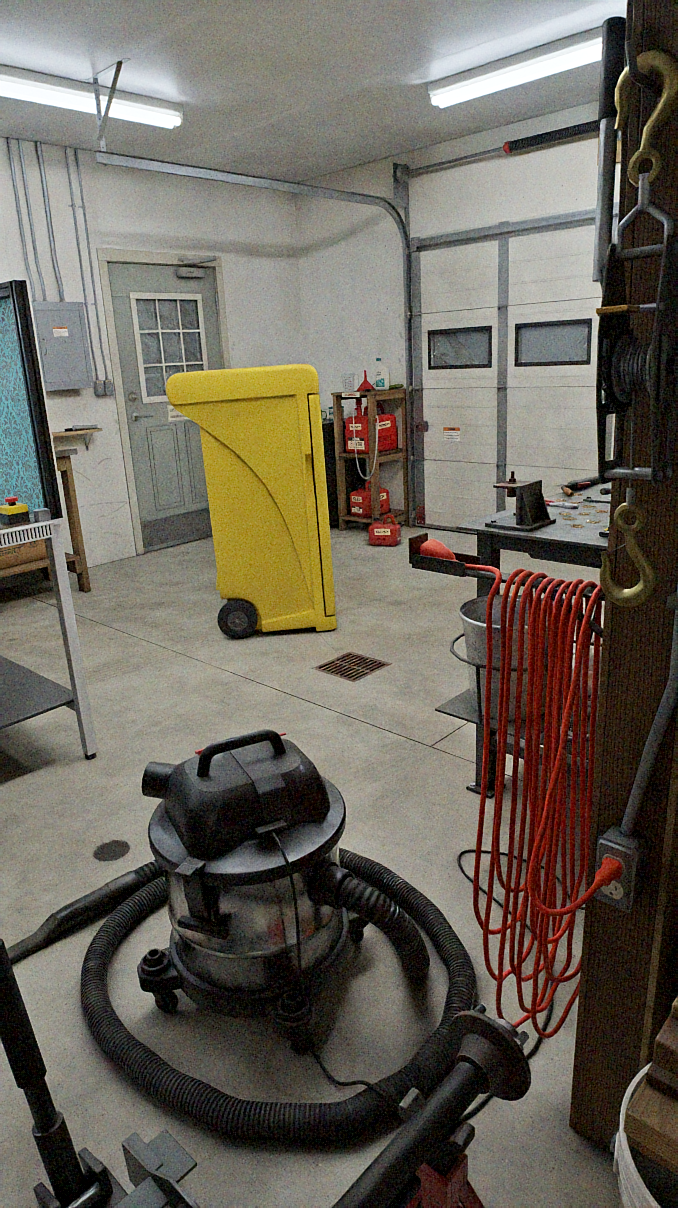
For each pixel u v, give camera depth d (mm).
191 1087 1372
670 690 966
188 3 2944
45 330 4728
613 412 883
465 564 1196
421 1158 934
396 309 5741
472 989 1574
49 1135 1099
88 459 5236
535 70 3594
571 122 4512
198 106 4150
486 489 5545
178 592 4660
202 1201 1230
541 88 4133
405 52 3553
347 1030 1545
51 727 2959
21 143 4518
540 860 1318
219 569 3723
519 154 4782
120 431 5362
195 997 1524
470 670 1913
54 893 2003
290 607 3818
